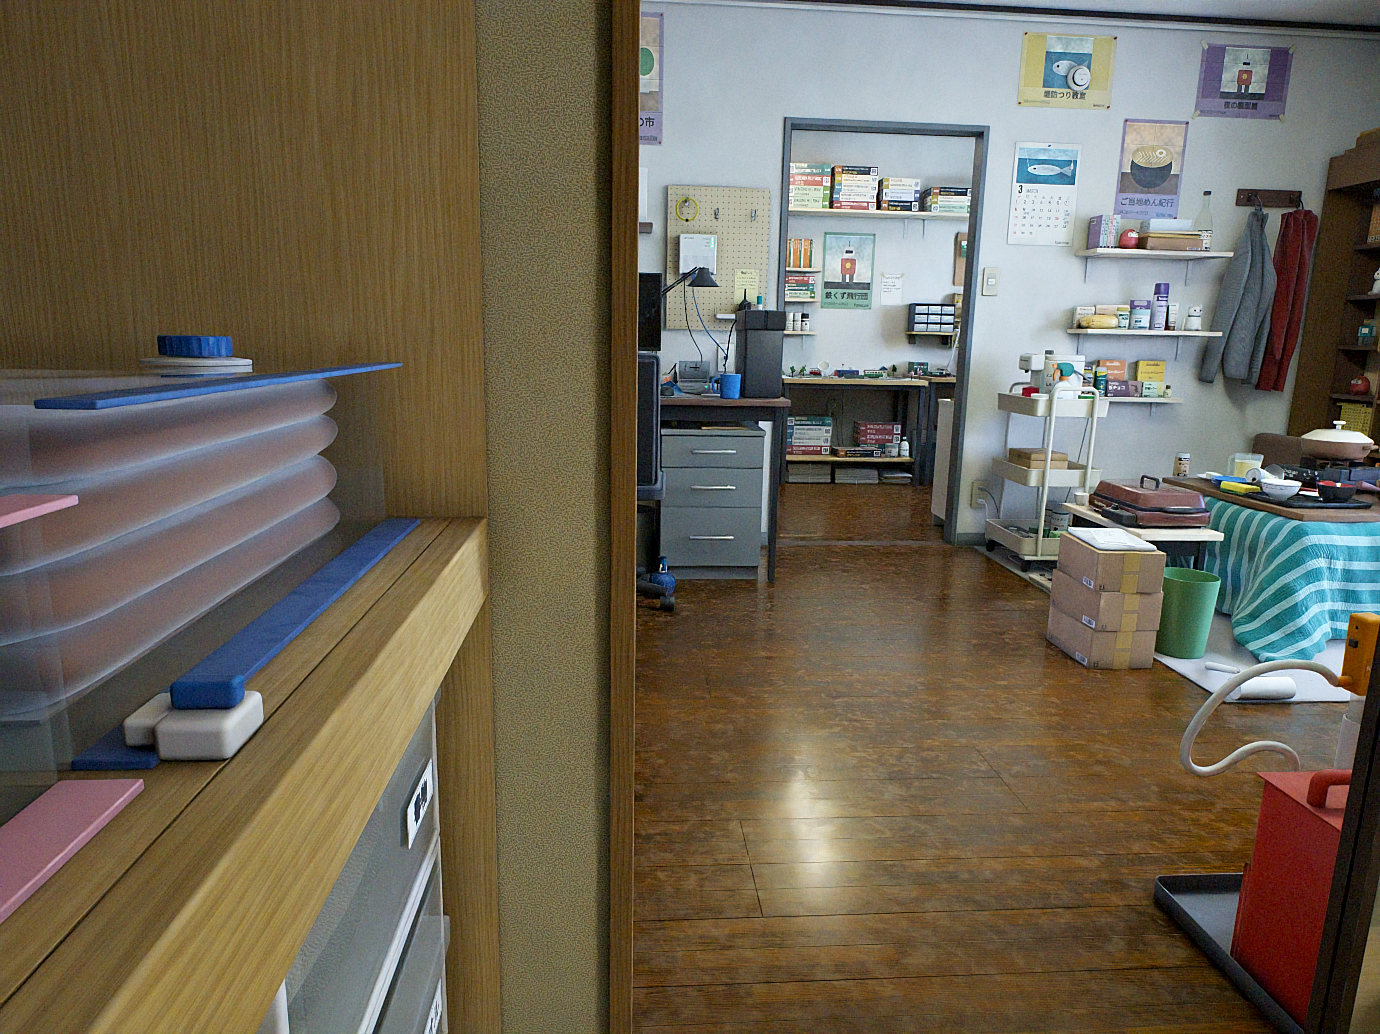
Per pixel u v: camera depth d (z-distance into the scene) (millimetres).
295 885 346
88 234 751
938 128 3802
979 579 3602
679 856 1639
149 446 431
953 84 3779
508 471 824
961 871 1612
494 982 927
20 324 762
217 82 736
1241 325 3954
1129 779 1967
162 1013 246
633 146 767
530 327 799
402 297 782
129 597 425
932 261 6172
